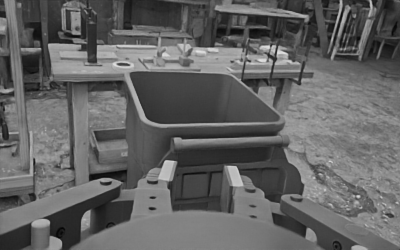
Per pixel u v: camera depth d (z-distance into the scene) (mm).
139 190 120
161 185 142
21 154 1900
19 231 97
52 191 2074
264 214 109
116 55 2027
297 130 3389
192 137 1150
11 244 96
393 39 7294
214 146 1057
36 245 100
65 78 1640
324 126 3570
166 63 1941
